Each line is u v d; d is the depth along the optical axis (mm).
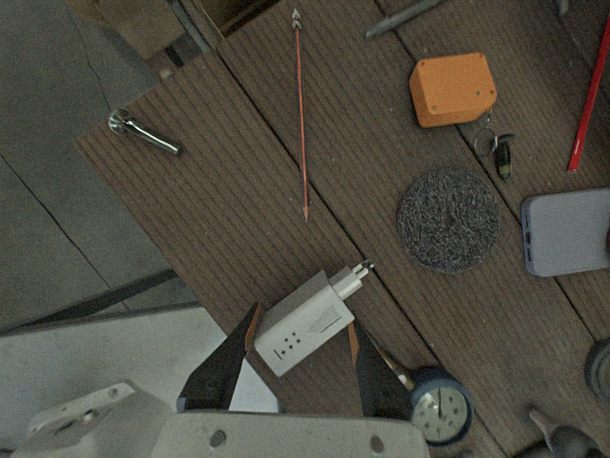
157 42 893
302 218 215
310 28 210
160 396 378
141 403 359
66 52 1010
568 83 230
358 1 212
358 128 216
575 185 234
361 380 134
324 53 212
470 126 224
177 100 203
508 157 215
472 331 232
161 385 378
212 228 209
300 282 216
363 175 218
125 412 338
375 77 216
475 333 232
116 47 1024
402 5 215
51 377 364
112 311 1060
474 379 233
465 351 232
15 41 993
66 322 395
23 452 304
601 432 247
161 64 927
